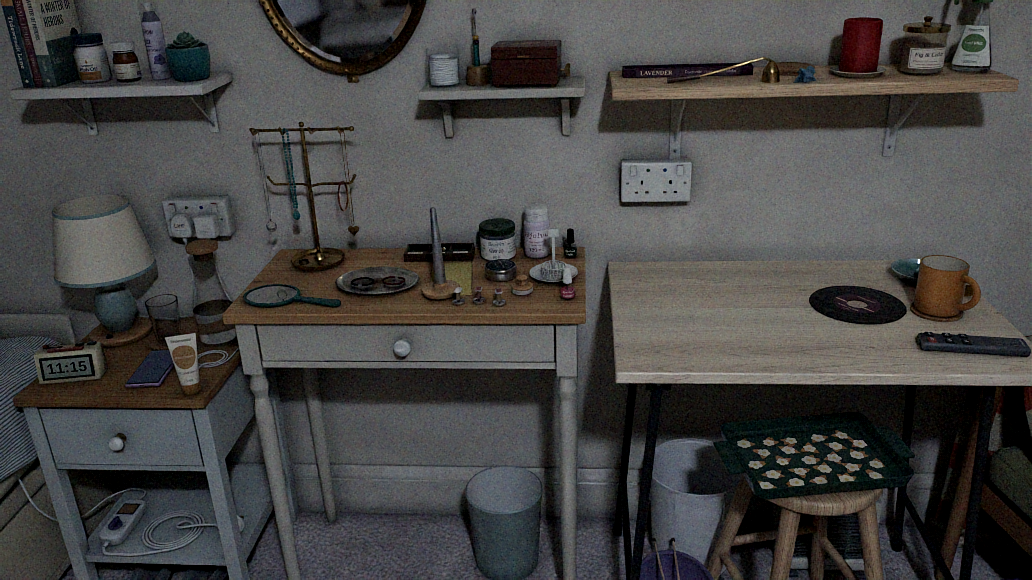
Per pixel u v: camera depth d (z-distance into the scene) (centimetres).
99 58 173.4
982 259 185.4
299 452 220.9
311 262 185.6
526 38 174.4
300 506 225.7
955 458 190.9
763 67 172.2
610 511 218.3
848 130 176.6
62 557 200.1
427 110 182.0
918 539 207.1
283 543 187.8
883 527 211.6
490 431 213.6
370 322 161.8
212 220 189.1
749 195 183.8
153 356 183.5
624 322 160.5
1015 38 166.9
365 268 180.2
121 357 185.9
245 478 214.2
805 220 185.1
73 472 204.5
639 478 213.9
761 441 169.1
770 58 172.1
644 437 210.6
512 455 215.9
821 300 165.5
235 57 180.7
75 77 178.2
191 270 196.2
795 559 196.4
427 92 167.9
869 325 155.5
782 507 157.1
